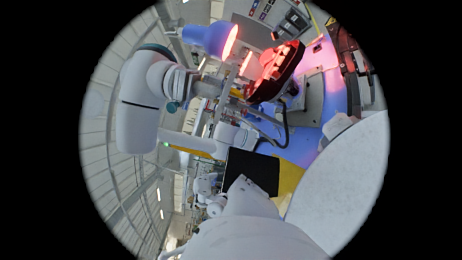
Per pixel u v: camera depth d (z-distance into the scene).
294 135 0.383
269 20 1.125
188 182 7.002
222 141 0.673
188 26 0.134
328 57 0.185
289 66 0.148
